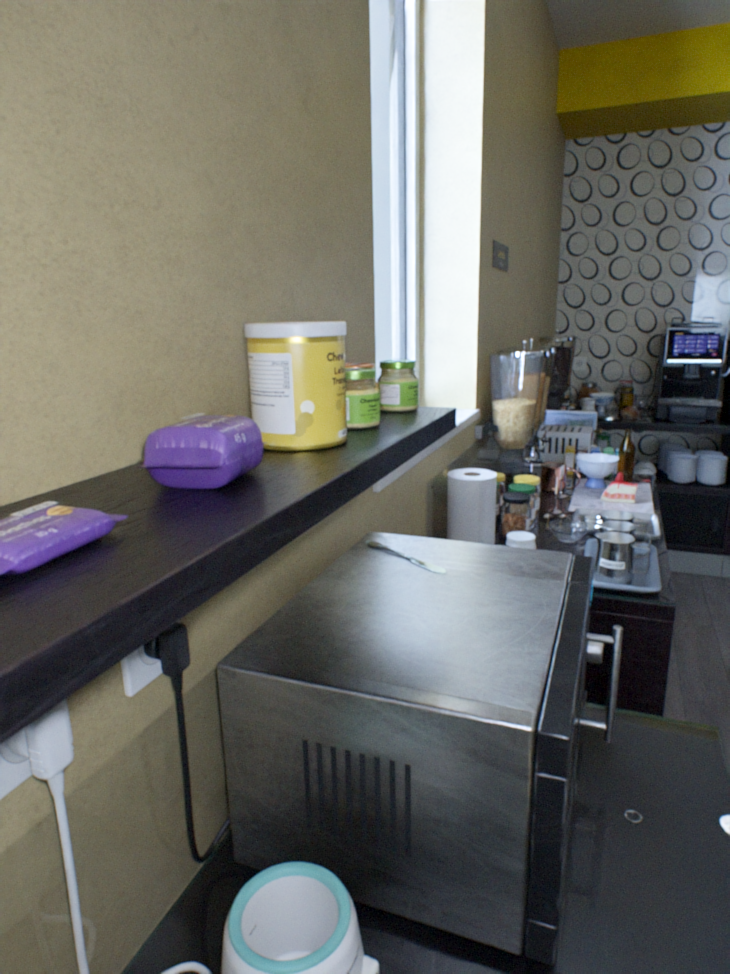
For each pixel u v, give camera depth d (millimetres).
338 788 669
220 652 781
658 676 1478
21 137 477
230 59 710
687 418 3615
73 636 285
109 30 547
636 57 3246
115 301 577
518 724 577
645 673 1487
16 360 487
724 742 2341
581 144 3958
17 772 505
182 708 658
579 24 3072
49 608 307
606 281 4097
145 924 685
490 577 896
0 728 254
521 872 612
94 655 298
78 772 578
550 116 3229
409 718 615
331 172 965
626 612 1467
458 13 1801
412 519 1499
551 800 581
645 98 3275
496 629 749
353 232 1058
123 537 405
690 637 3091
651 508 2099
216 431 497
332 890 569
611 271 4072
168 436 505
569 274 4165
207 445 496
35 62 483
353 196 1047
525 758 580
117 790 628
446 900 654
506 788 595
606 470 2307
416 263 1980
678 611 3358
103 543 395
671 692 2652
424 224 1977
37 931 548
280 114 816
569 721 581
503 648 706
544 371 3385
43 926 554
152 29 595
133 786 650
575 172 4008
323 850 699
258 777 707
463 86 1842
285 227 850
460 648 708
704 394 3642
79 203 531
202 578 374
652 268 3985
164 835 704
